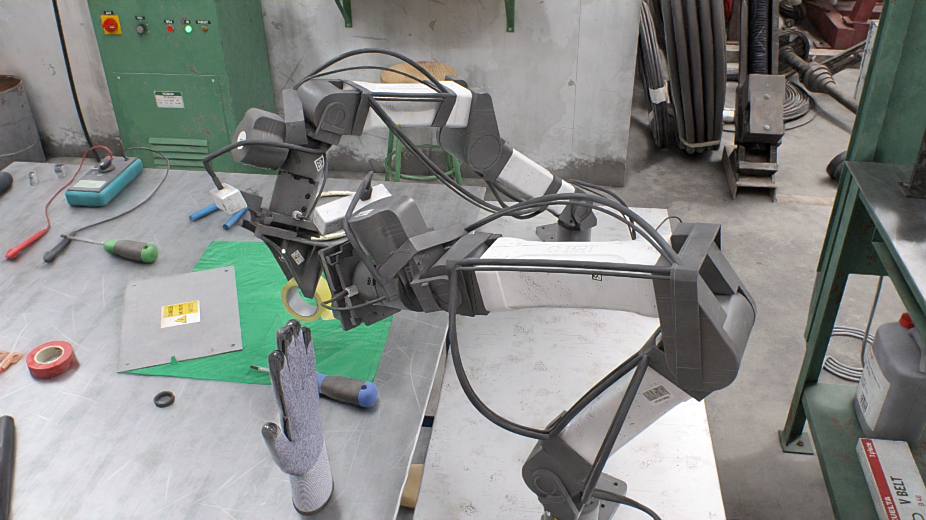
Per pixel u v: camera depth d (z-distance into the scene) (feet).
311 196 3.512
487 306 2.579
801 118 13.374
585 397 2.559
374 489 3.158
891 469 5.809
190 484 3.185
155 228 4.927
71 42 11.376
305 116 3.458
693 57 9.574
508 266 2.493
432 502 3.252
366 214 2.700
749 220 10.485
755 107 10.499
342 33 10.727
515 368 3.955
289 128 3.351
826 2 17.796
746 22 11.223
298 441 2.845
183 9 9.136
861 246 6.309
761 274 9.405
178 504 3.098
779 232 10.216
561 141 11.096
